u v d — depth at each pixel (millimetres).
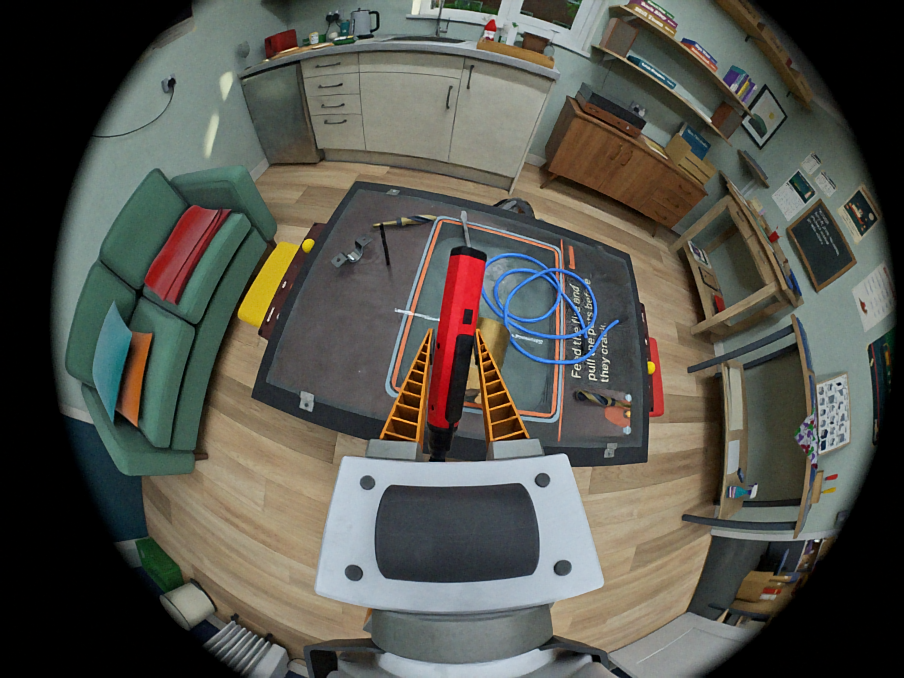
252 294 577
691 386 1300
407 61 808
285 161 1348
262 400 336
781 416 704
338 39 638
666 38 504
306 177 1379
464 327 189
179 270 515
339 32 772
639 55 764
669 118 1093
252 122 929
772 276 781
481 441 393
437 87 956
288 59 625
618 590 690
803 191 502
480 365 163
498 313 481
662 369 1298
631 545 827
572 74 1078
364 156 1466
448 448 189
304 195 1310
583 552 55
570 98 1202
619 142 1167
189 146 557
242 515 575
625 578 728
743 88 439
